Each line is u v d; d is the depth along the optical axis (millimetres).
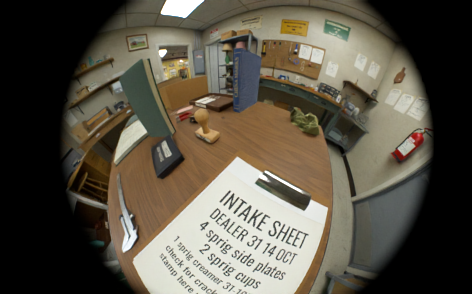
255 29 788
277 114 311
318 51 621
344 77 629
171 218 68
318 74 907
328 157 172
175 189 104
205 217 82
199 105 330
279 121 273
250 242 63
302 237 60
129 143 136
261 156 170
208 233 67
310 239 55
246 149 180
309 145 201
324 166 152
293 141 207
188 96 375
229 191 115
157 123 155
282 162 161
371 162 415
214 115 278
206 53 1599
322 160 165
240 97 255
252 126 239
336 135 1086
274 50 1005
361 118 649
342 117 1061
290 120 288
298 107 1601
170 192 98
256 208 99
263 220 86
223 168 143
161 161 118
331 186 115
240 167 145
